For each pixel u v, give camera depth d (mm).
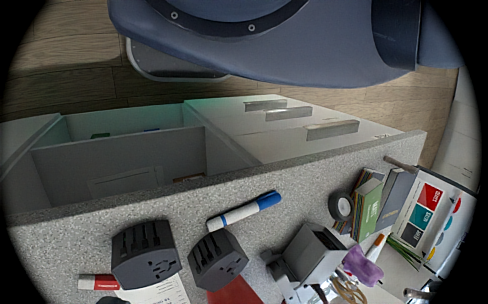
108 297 67
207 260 308
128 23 148
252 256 421
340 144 520
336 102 1652
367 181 449
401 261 2668
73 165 589
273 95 1201
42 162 546
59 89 877
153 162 694
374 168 502
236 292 354
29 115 852
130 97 1028
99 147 605
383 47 259
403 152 547
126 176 669
